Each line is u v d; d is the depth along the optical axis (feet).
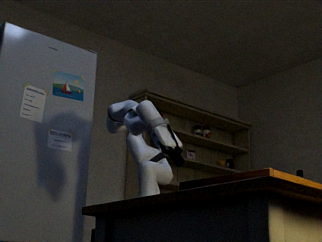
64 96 9.299
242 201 4.146
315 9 11.604
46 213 8.521
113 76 13.057
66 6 11.811
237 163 15.000
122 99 13.071
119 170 12.476
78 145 9.248
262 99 15.311
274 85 15.070
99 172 12.080
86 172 9.223
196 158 14.172
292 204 4.198
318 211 4.442
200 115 13.973
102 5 11.721
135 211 5.165
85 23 12.551
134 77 13.518
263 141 14.896
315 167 13.308
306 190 4.063
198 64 14.644
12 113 8.549
